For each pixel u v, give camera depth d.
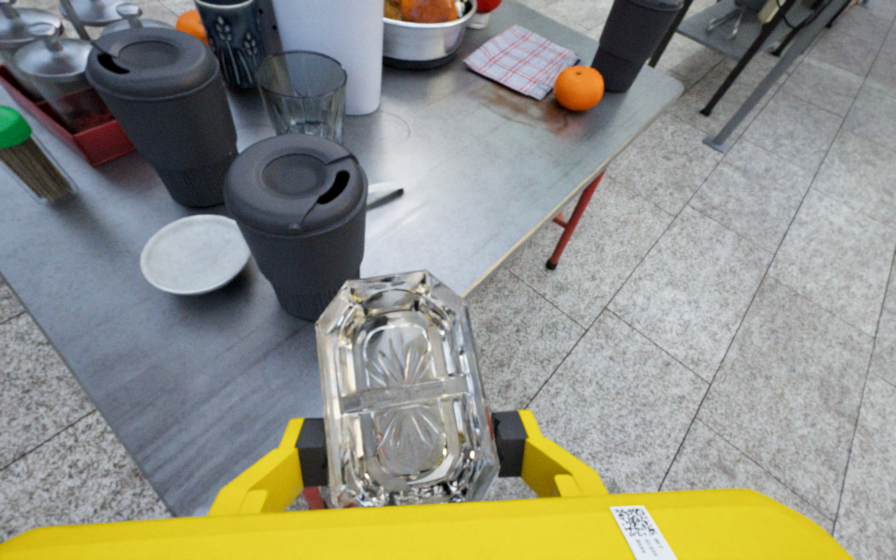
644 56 0.587
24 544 0.089
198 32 0.497
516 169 0.493
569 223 0.939
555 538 0.091
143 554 0.087
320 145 0.270
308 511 0.099
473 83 0.595
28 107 0.413
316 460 0.132
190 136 0.327
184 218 0.349
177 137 0.323
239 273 0.331
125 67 0.295
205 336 0.321
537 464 0.131
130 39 0.314
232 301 0.342
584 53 0.702
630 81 0.625
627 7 0.547
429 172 0.469
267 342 0.325
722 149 1.542
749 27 1.730
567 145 0.536
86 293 0.329
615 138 0.561
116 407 0.283
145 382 0.295
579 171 0.507
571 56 0.671
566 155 0.523
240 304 0.341
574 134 0.553
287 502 0.129
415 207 0.433
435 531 0.093
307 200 0.241
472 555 0.087
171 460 0.269
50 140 0.420
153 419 0.282
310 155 0.267
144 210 0.384
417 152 0.487
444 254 0.401
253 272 0.361
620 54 0.587
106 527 0.094
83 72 0.362
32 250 0.345
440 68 0.608
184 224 0.351
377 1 0.417
